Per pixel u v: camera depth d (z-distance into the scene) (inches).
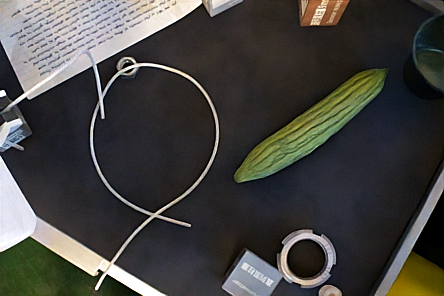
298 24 27.36
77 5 27.46
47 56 27.21
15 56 27.22
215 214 26.47
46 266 63.27
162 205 26.51
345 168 26.66
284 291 26.11
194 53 27.22
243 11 27.43
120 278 32.27
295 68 27.14
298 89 27.04
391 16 27.40
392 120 26.88
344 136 26.81
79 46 27.23
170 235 26.38
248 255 22.57
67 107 26.98
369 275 26.17
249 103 26.98
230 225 26.42
